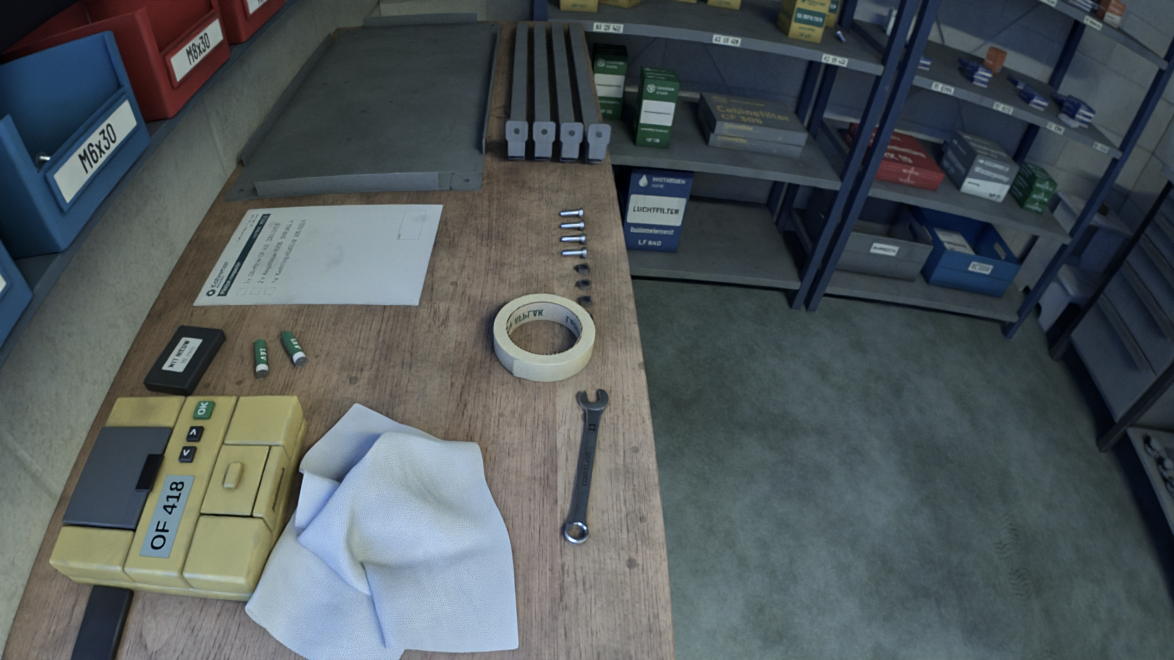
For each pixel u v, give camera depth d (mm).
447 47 1157
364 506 490
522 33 1153
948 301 1898
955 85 1255
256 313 693
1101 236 1846
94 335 605
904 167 1551
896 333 1962
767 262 1967
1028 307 1827
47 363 530
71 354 568
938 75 1283
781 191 2092
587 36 1723
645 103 1518
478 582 503
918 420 1744
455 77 1056
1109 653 1280
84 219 355
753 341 1919
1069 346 1845
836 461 1659
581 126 793
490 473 566
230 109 855
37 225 320
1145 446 1473
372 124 948
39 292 327
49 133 400
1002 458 1662
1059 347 1874
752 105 1650
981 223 1967
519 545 526
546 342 656
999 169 1513
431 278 718
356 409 605
